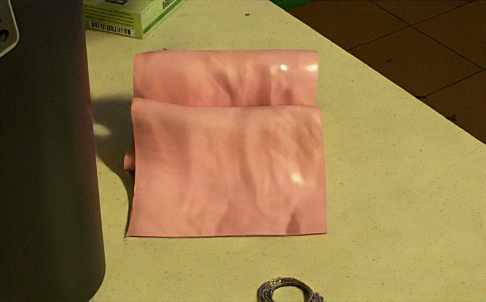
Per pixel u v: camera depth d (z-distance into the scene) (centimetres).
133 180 66.2
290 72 66.4
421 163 66.0
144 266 59.3
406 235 60.3
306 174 63.6
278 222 61.6
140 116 64.0
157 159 64.6
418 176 64.9
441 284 56.6
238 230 61.1
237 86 66.6
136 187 64.5
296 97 67.1
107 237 61.6
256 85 66.6
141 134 64.5
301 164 63.5
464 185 63.8
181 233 61.2
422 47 235.8
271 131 62.9
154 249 60.5
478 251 58.7
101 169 67.3
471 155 66.4
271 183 63.7
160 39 81.3
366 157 66.9
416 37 239.7
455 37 238.9
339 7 253.8
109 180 66.3
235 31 81.7
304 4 256.0
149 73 66.4
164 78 66.4
